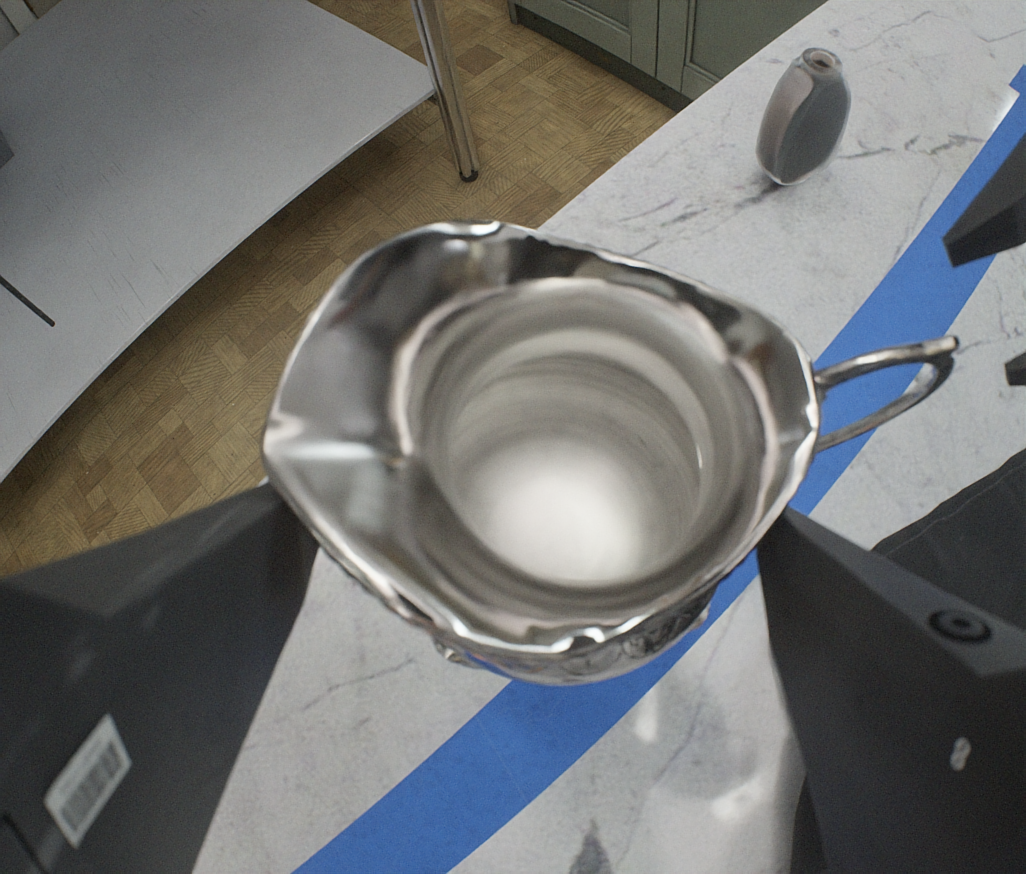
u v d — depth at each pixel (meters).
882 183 0.259
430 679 0.215
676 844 0.190
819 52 0.207
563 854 0.193
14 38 1.531
